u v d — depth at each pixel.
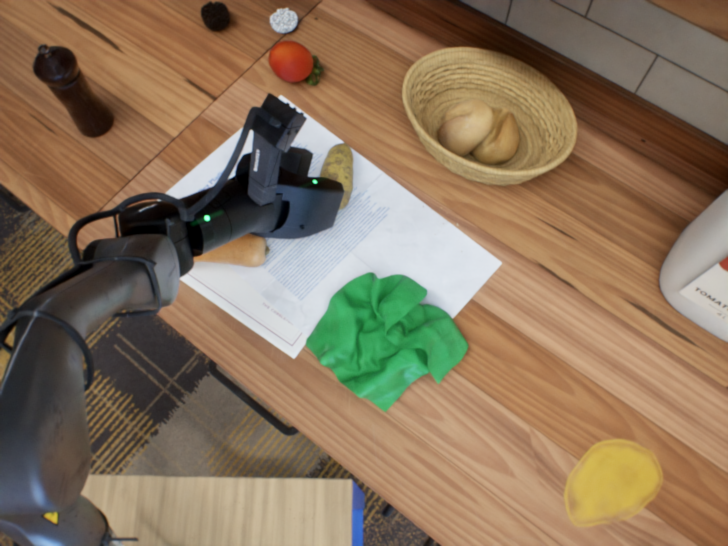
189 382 1.595
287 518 0.684
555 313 0.708
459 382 0.678
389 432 0.658
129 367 1.614
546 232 0.750
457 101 0.825
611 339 0.694
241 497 0.694
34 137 0.825
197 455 1.520
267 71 0.861
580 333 0.698
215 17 0.870
